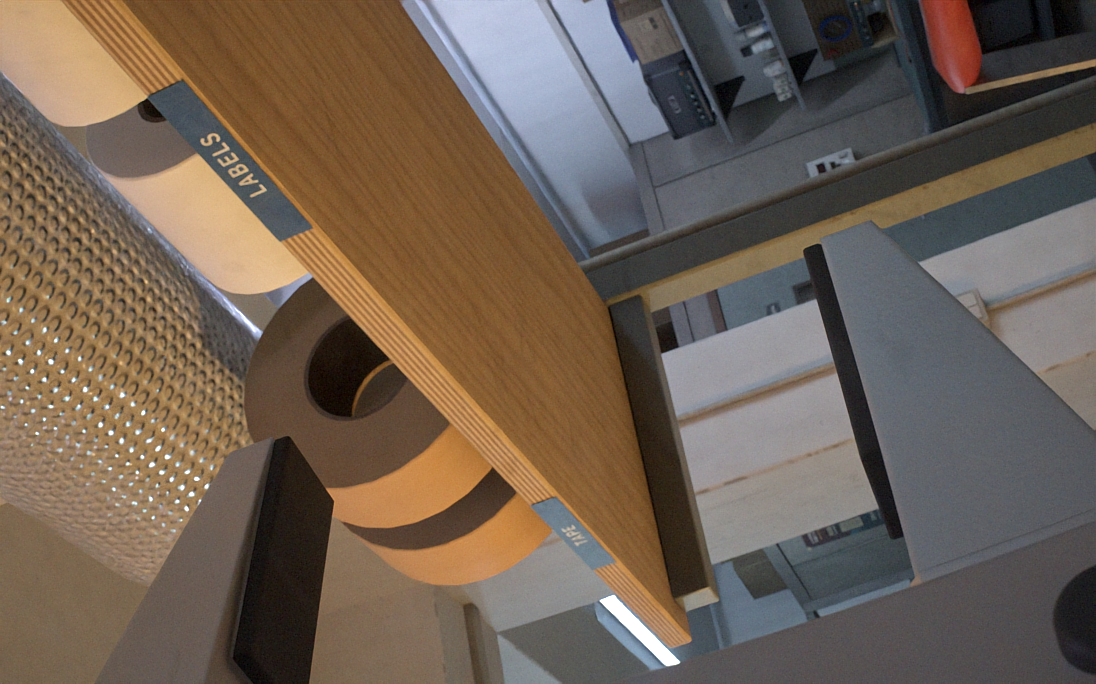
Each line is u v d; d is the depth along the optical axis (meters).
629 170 7.280
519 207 0.967
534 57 6.539
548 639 3.629
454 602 3.090
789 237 1.109
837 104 6.795
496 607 3.168
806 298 8.382
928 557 0.101
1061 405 0.108
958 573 0.073
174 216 0.676
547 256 0.997
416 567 0.956
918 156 1.098
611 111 6.910
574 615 3.925
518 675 3.513
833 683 0.071
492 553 0.945
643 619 0.971
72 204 2.105
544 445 0.821
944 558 0.100
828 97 6.834
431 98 0.845
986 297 2.860
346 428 0.869
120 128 0.675
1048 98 1.089
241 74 0.570
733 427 2.932
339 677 2.980
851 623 0.073
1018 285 2.845
